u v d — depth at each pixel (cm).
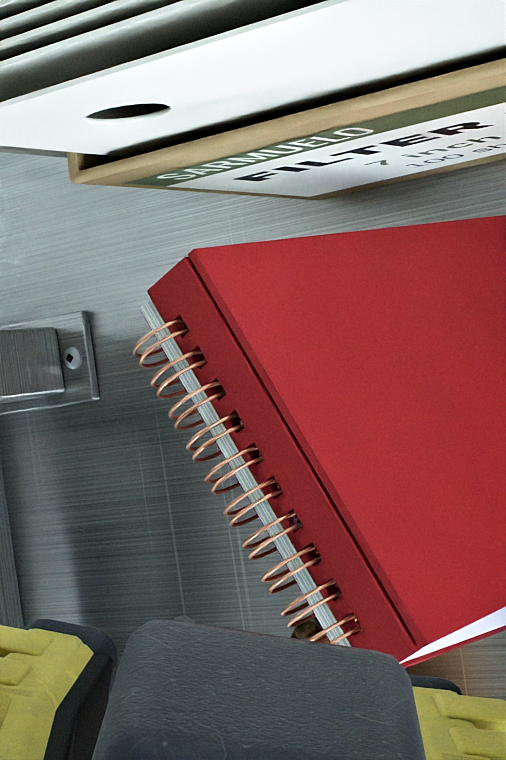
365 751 10.2
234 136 36.3
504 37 31.8
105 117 38.5
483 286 40.9
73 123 34.5
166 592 53.9
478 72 32.7
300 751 10.1
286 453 32.8
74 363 54.9
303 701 10.9
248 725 10.3
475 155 43.9
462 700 20.4
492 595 33.4
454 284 40.0
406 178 47.0
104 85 31.1
